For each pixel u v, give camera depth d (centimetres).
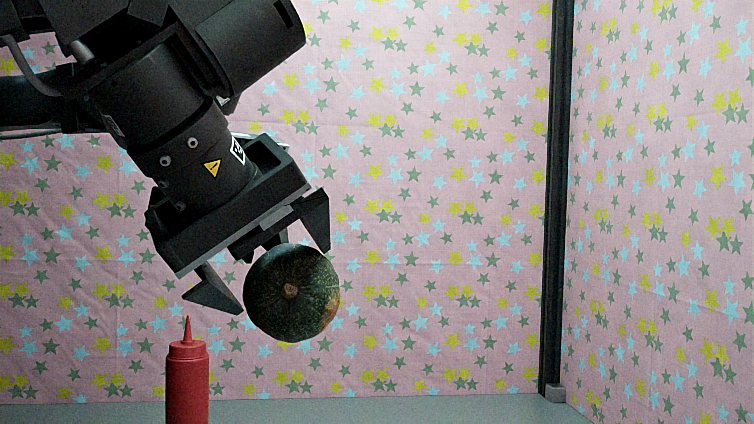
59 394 116.7
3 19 36.0
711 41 86.6
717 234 84.7
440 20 124.4
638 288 102.1
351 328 124.2
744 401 79.4
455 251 126.6
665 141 96.1
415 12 123.6
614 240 109.3
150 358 118.8
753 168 78.7
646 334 99.7
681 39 92.9
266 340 121.9
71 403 116.8
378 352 125.1
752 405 78.1
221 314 120.4
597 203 115.1
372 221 124.0
